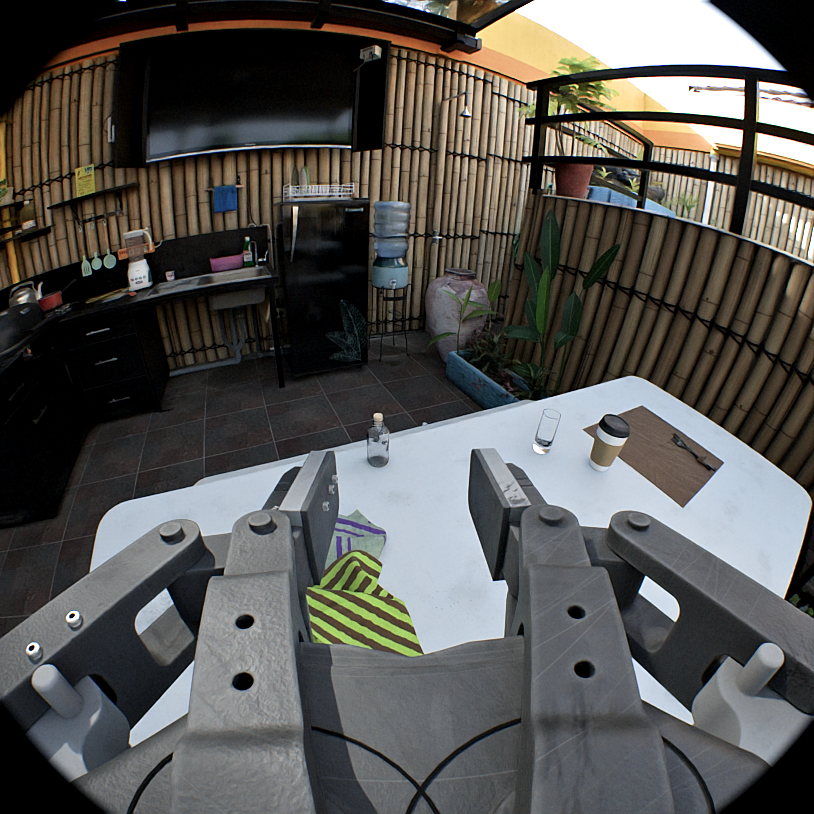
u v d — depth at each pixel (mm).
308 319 2210
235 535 61
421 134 2401
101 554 397
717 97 2115
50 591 850
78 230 1578
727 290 1076
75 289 1737
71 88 984
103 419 1799
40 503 1057
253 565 53
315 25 1472
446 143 2531
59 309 1524
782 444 952
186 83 1349
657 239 1311
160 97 1318
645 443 739
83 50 838
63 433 1372
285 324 2316
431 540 507
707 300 1170
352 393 2332
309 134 1920
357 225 2028
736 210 916
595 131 2992
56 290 1650
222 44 1294
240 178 2012
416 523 534
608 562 60
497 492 80
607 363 1798
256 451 1770
